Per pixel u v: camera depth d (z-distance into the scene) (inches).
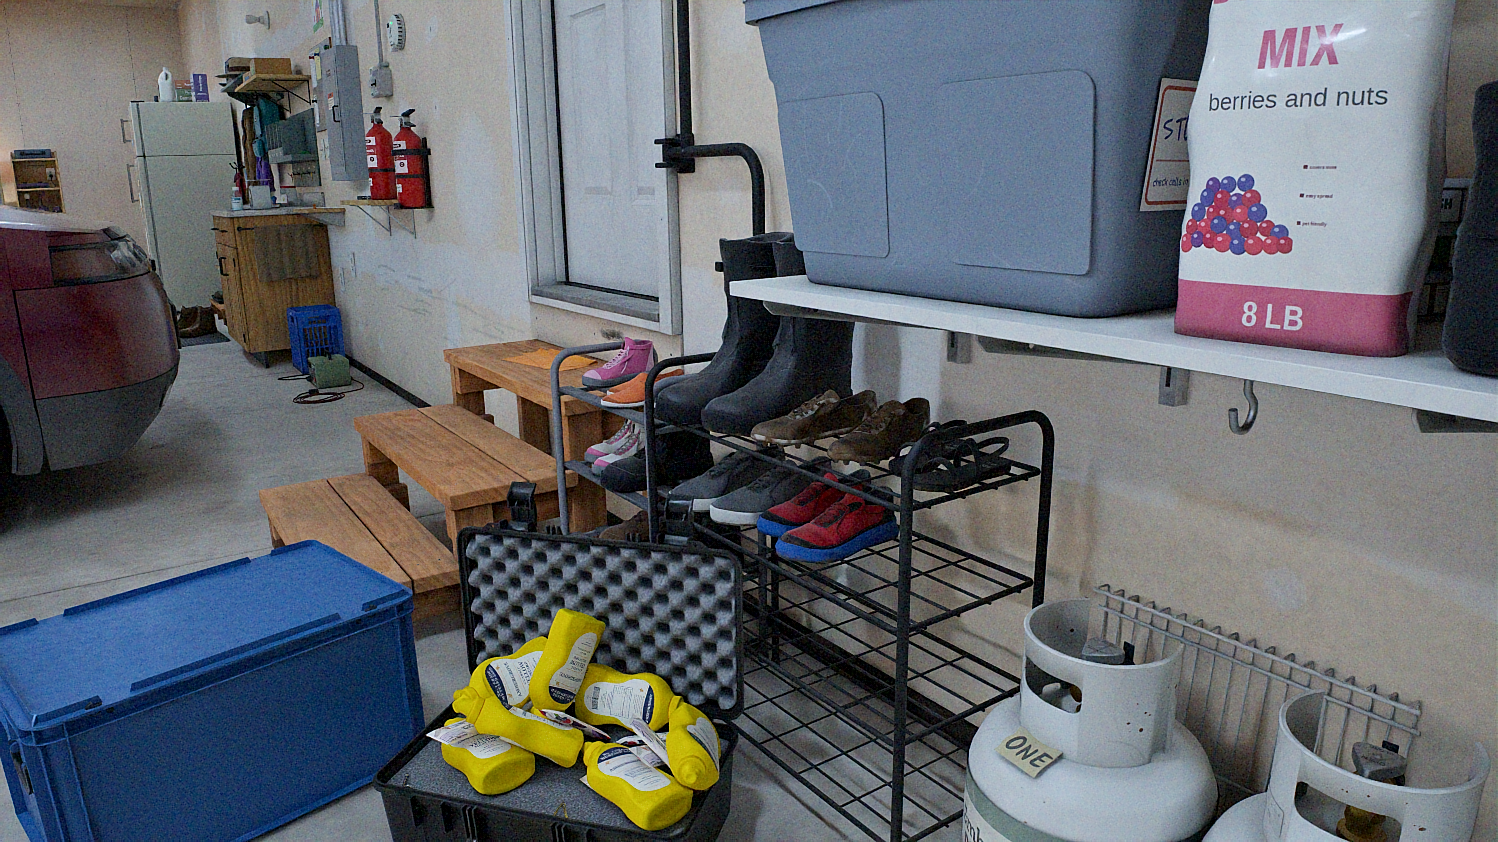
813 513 62.35
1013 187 38.03
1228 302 31.78
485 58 122.53
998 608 63.40
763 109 75.99
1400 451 41.49
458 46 130.03
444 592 85.99
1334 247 28.76
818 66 45.38
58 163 416.72
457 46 130.35
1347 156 28.28
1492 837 40.26
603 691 60.15
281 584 66.14
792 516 61.76
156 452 146.84
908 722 70.94
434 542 90.07
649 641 62.00
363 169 178.59
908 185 42.90
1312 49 28.45
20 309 103.37
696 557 59.06
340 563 69.81
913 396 67.03
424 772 57.02
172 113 299.79
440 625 87.70
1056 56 34.80
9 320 102.94
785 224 75.98
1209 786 44.49
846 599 53.06
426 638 85.18
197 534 111.30
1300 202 29.27
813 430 58.53
